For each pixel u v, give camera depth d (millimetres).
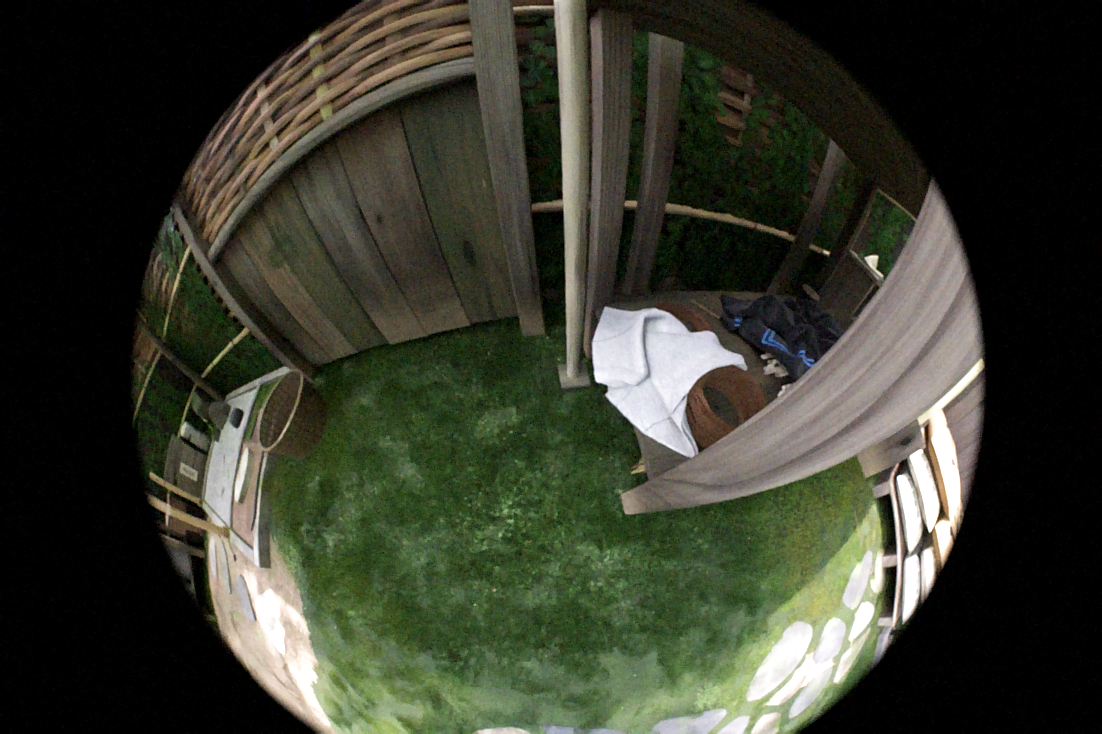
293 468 443
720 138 310
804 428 70
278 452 360
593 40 81
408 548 376
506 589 343
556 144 363
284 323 439
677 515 408
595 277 418
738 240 593
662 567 346
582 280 349
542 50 152
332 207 272
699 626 255
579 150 184
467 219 413
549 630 287
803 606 189
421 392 595
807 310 349
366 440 511
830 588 177
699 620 266
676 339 355
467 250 476
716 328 444
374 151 220
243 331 424
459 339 689
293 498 391
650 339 372
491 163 289
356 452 489
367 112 132
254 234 183
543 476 467
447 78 135
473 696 170
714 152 351
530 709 159
